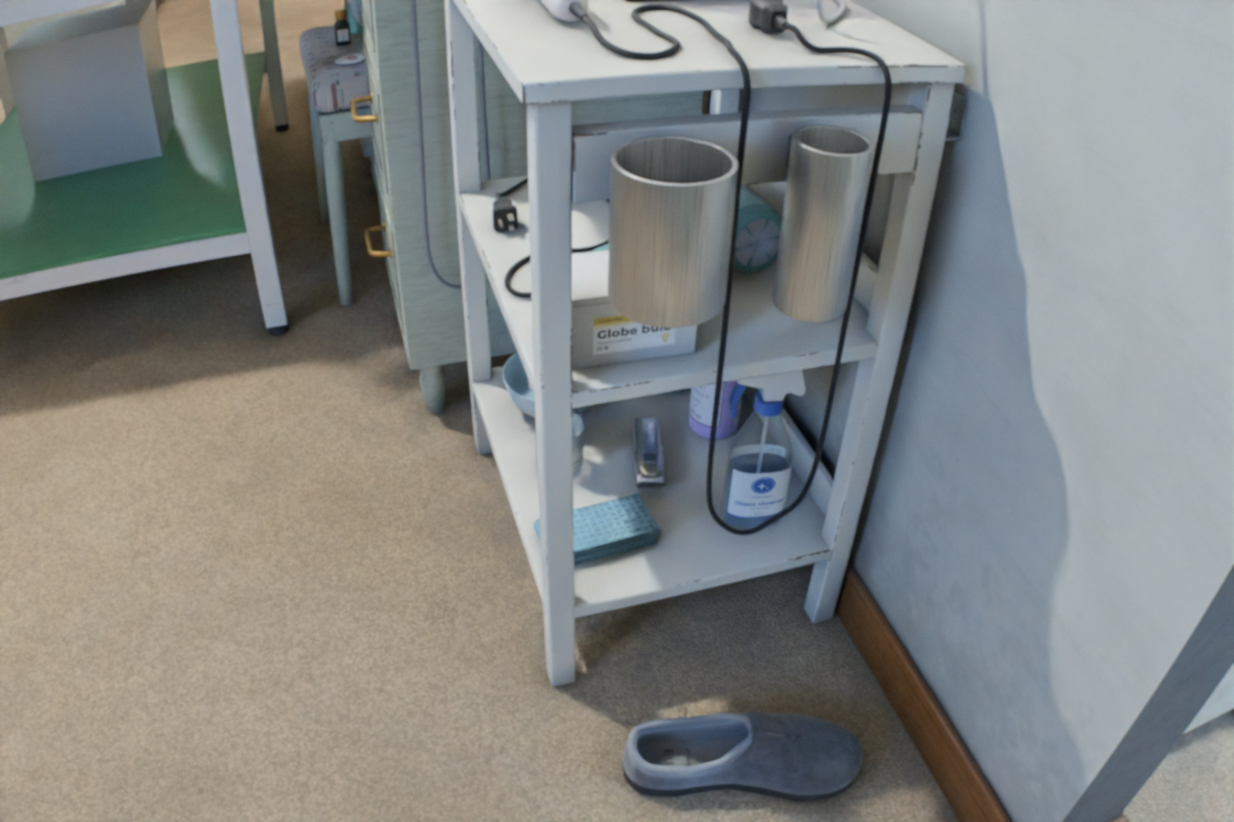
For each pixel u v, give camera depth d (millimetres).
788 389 1066
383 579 1288
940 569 1013
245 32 3360
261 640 1196
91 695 1105
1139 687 721
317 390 1609
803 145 728
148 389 1603
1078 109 681
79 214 1643
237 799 1014
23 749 1030
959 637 993
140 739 1063
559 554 1015
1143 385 676
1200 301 602
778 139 783
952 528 978
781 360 940
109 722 1077
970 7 777
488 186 1225
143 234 1569
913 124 811
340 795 1030
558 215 768
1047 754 858
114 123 1763
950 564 992
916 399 1006
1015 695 903
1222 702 996
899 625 1120
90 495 1390
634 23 812
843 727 1122
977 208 840
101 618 1204
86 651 1158
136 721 1083
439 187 1306
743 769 1026
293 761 1060
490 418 1337
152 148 1825
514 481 1239
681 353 938
